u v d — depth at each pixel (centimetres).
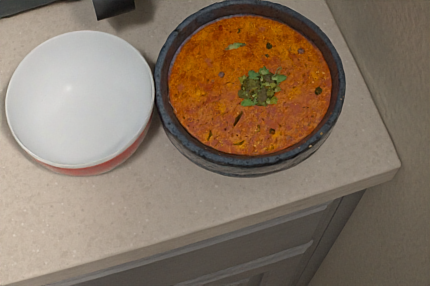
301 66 56.0
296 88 55.1
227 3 57.5
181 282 74.9
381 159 58.1
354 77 61.7
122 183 57.3
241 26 57.7
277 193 56.8
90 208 56.3
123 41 55.0
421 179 54.9
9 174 57.7
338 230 82.5
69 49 57.0
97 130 57.8
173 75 55.7
